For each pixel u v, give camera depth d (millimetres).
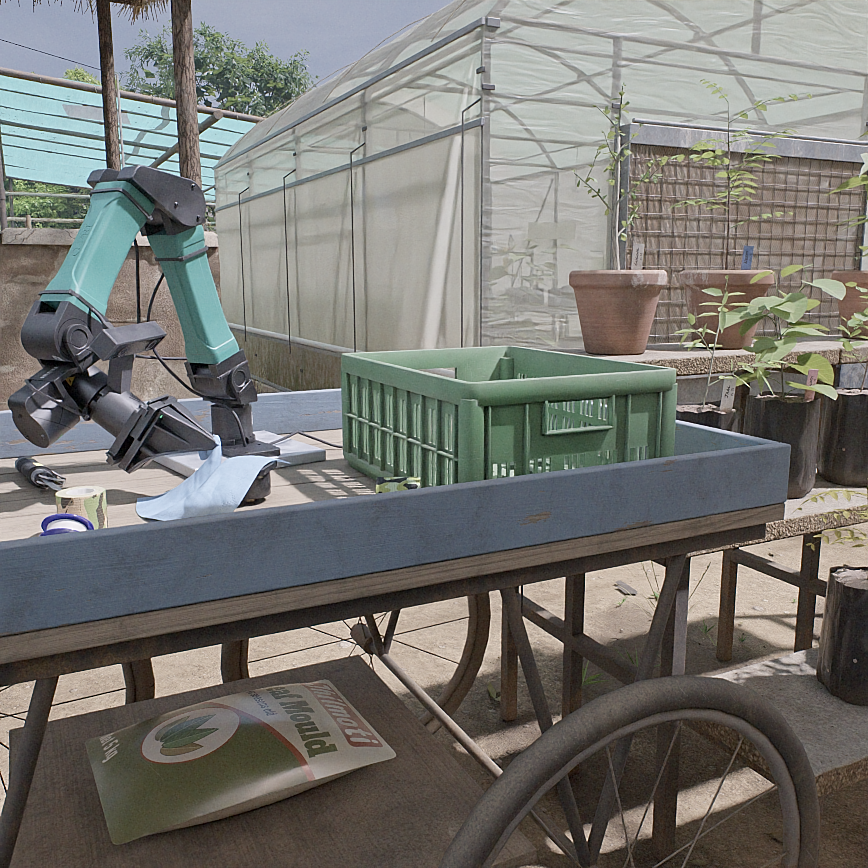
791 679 1428
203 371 1248
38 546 665
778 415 1569
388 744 1287
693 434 1165
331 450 1374
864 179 2070
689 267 3982
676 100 3840
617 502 926
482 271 3532
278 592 765
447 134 3677
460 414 903
